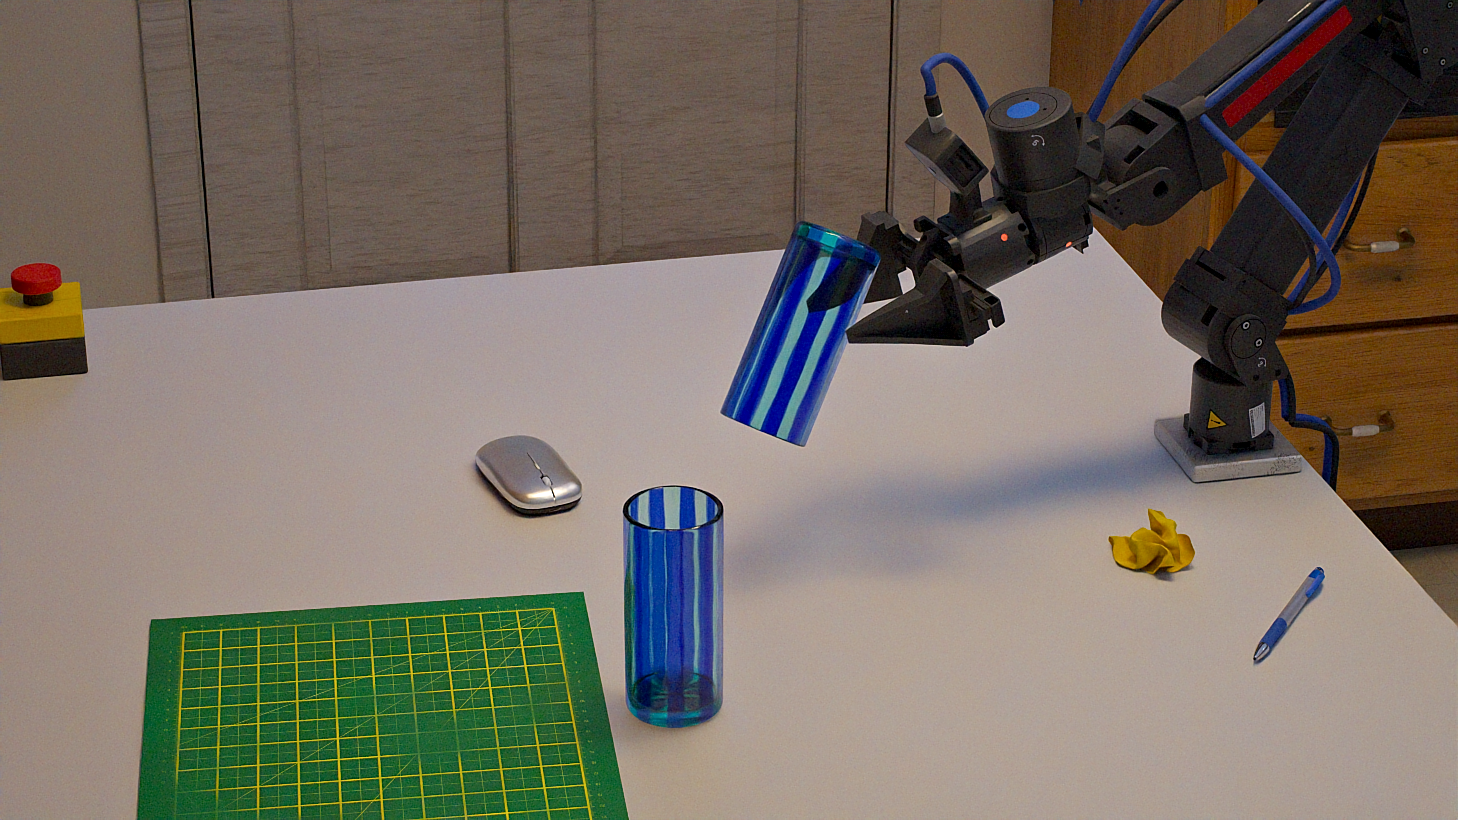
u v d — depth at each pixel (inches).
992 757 75.60
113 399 94.60
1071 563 84.89
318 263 155.76
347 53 151.13
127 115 150.03
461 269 157.58
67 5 147.05
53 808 73.41
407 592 83.29
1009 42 158.36
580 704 77.66
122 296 154.02
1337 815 73.23
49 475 89.78
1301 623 81.81
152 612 82.24
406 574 84.23
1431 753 75.81
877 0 155.80
